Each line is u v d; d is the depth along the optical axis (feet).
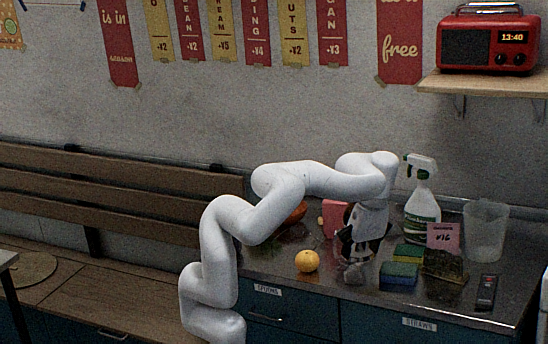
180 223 9.934
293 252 7.863
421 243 7.589
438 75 6.796
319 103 7.957
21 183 11.028
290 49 7.822
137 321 9.622
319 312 7.497
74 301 10.220
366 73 7.514
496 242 7.349
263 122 8.452
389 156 6.534
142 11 8.589
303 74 7.890
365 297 7.083
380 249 7.668
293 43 7.770
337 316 7.398
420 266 7.322
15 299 9.833
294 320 7.735
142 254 10.649
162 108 9.136
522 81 6.397
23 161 10.752
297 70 7.904
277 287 7.633
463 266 7.220
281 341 7.990
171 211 9.658
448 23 6.561
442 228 7.273
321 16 7.467
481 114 7.115
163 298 9.960
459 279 6.973
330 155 8.200
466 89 6.468
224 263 6.113
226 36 8.153
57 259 11.218
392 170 6.499
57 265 11.074
